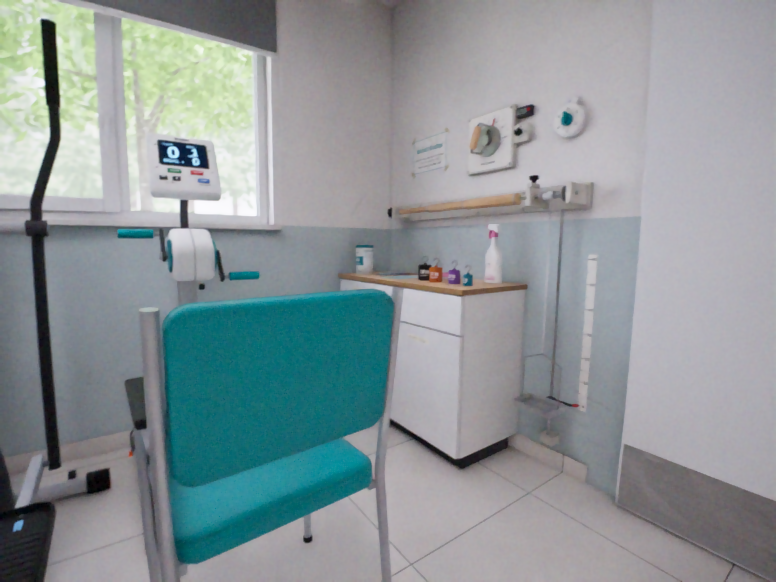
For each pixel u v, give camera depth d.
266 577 1.085
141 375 1.798
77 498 1.405
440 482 1.550
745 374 1.062
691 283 1.159
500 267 1.702
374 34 2.330
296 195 2.152
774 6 0.951
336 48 2.197
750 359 1.051
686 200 1.155
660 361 1.244
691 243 1.153
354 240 2.400
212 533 0.631
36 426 1.582
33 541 0.794
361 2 2.256
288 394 0.657
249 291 2.056
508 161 1.720
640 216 1.319
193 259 1.312
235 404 0.601
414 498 1.449
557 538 1.239
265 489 0.743
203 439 0.581
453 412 1.563
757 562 1.050
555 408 1.554
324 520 1.326
